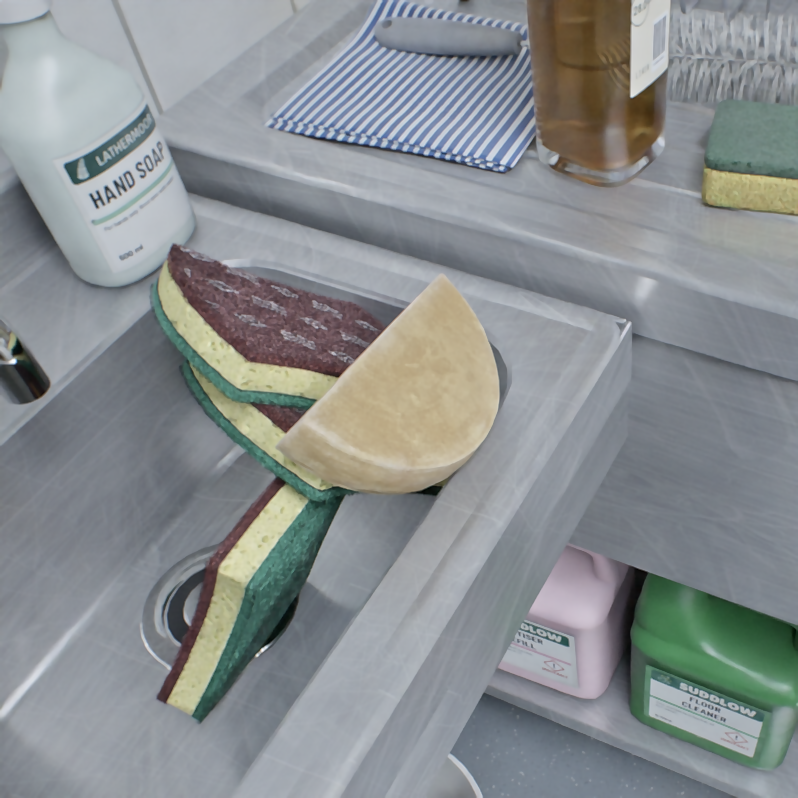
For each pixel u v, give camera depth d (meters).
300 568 0.506
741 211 0.551
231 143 0.584
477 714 1.314
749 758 1.032
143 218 0.528
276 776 0.366
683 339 0.533
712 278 0.502
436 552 0.430
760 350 0.515
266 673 0.528
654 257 0.513
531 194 0.563
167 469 0.580
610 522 0.717
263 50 0.655
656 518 0.688
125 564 0.568
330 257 0.560
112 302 0.537
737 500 0.633
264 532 0.423
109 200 0.505
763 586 0.697
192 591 0.558
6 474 0.482
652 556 0.729
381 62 0.647
